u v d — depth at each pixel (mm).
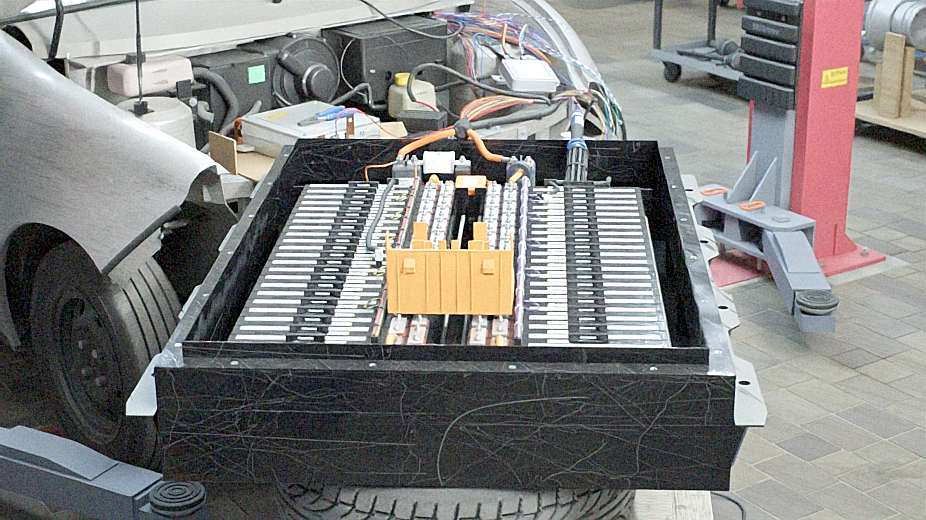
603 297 2381
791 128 4781
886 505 3468
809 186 4821
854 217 5387
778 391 4042
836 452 3715
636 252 2614
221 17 3824
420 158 3214
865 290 4724
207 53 3862
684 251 2532
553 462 2190
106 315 3344
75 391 3678
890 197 5598
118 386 3475
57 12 3533
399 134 3694
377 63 3988
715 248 2814
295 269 2549
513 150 3196
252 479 2228
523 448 2185
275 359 2193
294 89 3895
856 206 5506
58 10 3529
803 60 4694
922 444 3744
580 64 3986
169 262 3771
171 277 3782
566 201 2857
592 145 3183
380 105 4034
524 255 2563
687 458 2176
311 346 2186
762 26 4712
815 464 3653
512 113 4147
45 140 3378
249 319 2345
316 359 2192
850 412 3918
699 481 2188
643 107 6867
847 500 3489
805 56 4684
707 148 6233
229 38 3791
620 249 2632
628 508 2407
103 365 3531
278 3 3962
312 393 2173
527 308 2349
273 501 3512
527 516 2225
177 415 2198
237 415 2192
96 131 3303
